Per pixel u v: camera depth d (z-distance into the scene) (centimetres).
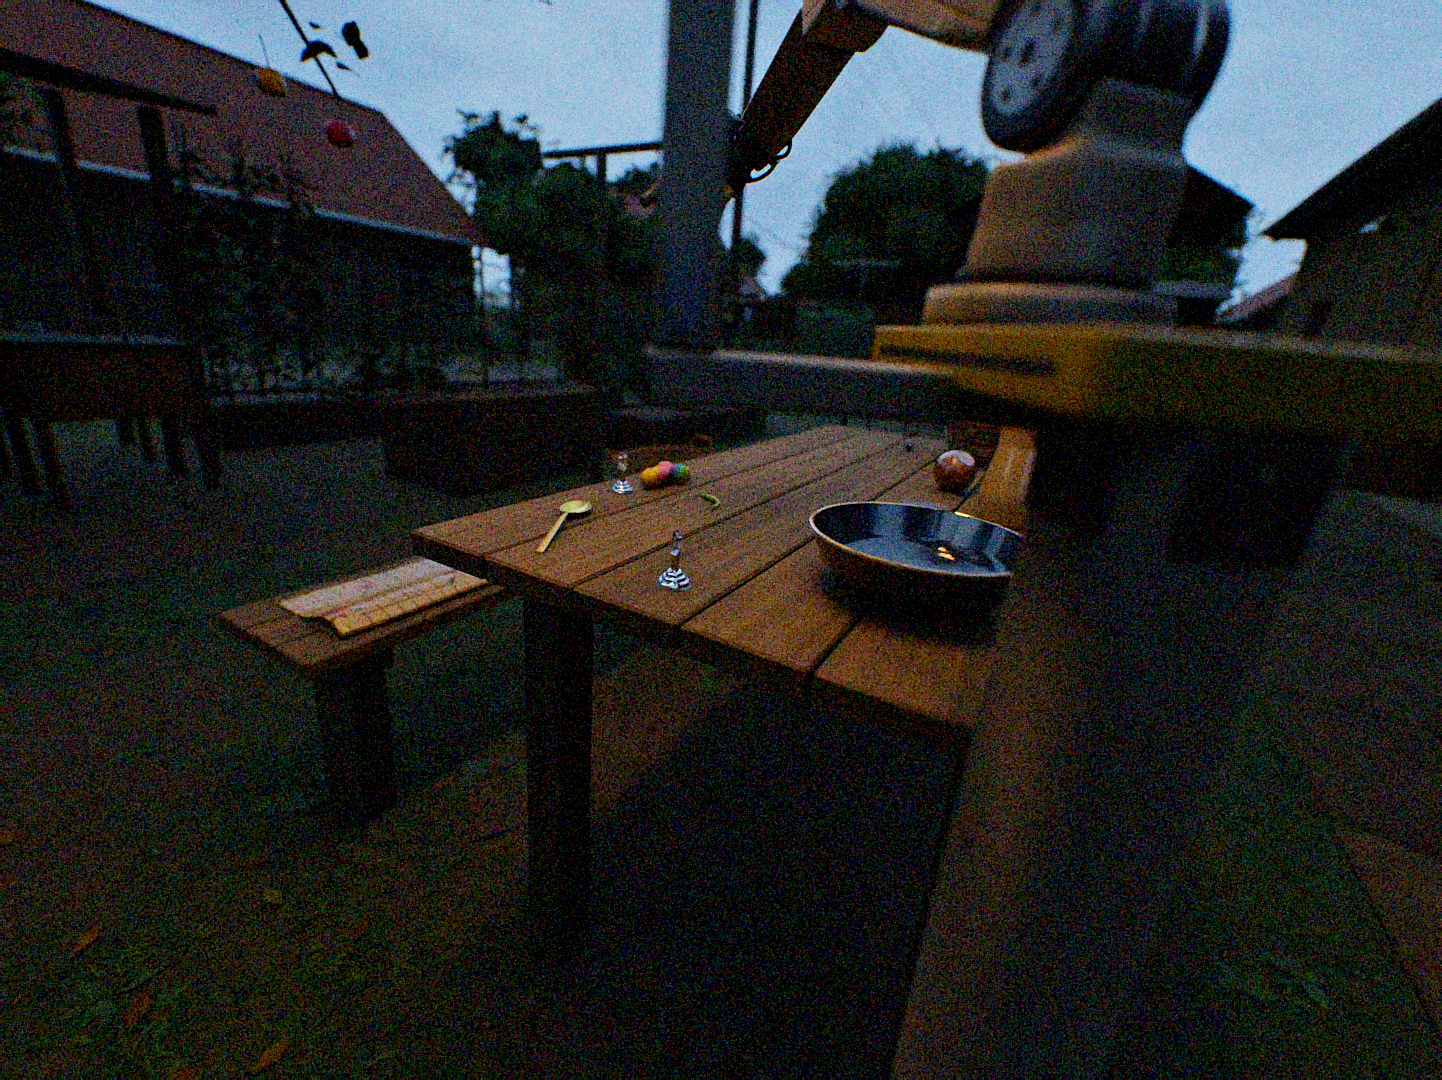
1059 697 27.6
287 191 432.2
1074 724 27.2
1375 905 124.0
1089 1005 31.6
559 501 92.0
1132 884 29.2
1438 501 573.0
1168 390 20.8
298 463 388.5
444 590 123.7
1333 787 158.9
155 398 295.4
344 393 491.3
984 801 32.9
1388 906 123.8
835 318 1031.4
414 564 139.4
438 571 136.5
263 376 445.5
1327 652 237.4
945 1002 35.9
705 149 28.1
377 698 120.3
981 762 33.4
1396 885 129.2
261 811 125.3
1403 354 21.0
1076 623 26.6
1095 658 26.2
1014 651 30.8
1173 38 29.9
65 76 251.8
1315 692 206.4
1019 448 94.1
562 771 88.8
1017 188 32.8
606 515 87.8
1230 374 20.7
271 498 317.0
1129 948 30.5
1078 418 26.9
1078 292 31.3
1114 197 31.0
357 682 115.9
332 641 106.1
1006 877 30.9
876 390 31.4
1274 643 241.5
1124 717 26.2
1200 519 23.2
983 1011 32.9
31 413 262.1
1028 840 29.6
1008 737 30.9
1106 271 32.0
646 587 64.4
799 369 30.9
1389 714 196.4
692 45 26.9
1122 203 31.1
